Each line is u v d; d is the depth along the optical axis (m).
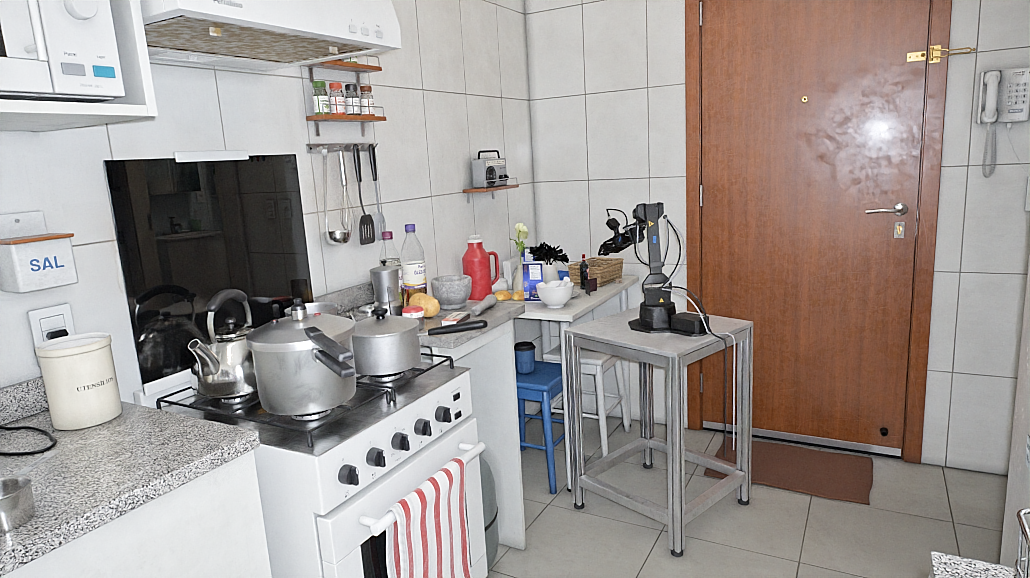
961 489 2.471
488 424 2.222
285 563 1.306
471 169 2.784
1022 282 2.403
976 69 2.347
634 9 2.889
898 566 2.053
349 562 1.270
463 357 2.218
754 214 2.813
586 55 3.036
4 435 1.235
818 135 2.634
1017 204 2.365
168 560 1.060
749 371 2.358
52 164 1.367
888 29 2.451
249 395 1.500
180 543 1.078
